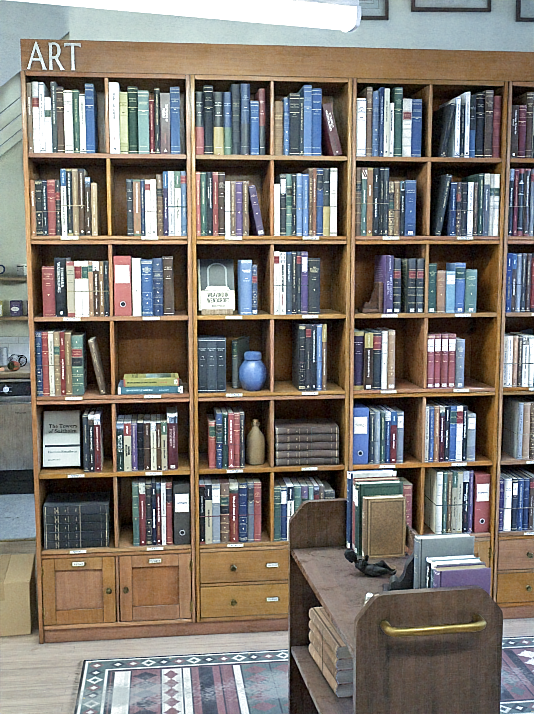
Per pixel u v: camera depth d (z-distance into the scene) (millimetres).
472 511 4215
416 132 3958
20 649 3969
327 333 4358
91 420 3950
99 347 4236
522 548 4243
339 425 4195
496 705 2090
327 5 2935
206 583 4083
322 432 4082
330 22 2958
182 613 4083
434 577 2065
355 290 4349
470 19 4402
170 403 4308
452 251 4383
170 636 4098
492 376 4163
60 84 3922
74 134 3788
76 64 3745
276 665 3803
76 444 4039
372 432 4105
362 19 4326
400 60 3902
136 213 3850
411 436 4296
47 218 3817
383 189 3969
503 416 4517
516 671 3746
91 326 4220
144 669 3768
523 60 3966
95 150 3852
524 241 4063
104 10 4195
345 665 2468
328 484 4243
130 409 4289
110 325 3892
